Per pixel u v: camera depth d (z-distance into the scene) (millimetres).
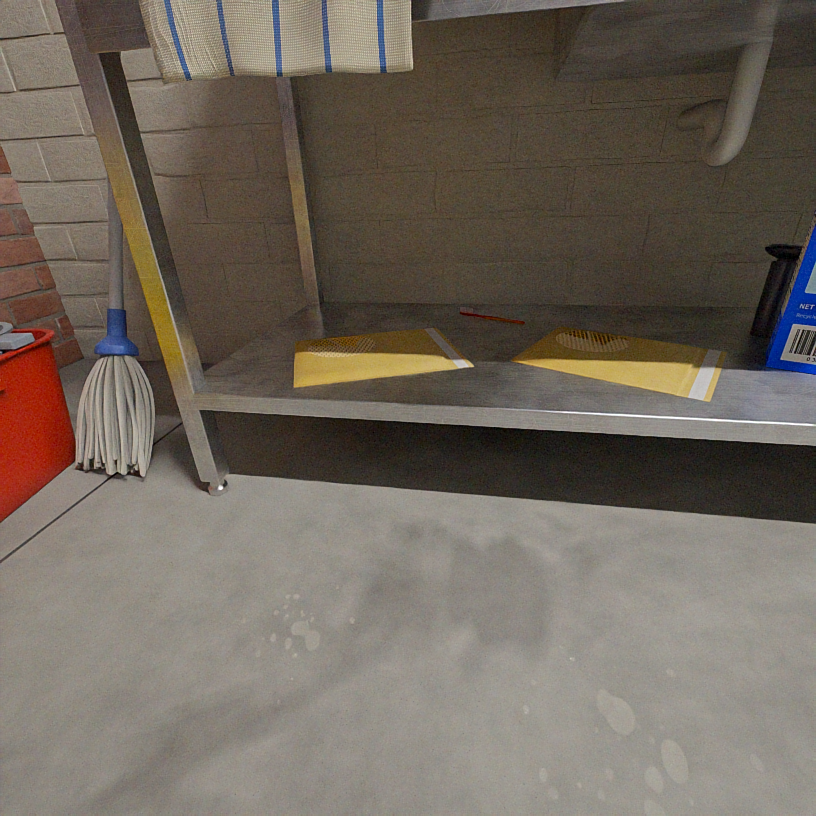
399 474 819
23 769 418
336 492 777
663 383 642
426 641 521
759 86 614
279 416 1039
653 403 603
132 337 1370
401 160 1020
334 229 1117
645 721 437
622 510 712
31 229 1257
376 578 606
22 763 422
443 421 628
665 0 437
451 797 389
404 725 441
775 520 681
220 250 1195
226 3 379
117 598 590
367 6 366
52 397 824
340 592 587
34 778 411
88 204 1201
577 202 996
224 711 458
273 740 433
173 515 736
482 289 1119
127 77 1042
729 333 850
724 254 994
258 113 1029
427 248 1098
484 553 640
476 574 606
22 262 1238
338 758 418
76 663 510
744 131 636
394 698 464
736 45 605
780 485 755
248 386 698
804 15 495
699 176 936
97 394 803
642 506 719
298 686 479
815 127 868
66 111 1102
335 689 475
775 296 786
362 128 1005
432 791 393
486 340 859
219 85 1017
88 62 500
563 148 955
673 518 692
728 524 676
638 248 1020
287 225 1133
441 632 530
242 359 808
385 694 468
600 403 608
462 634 527
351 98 983
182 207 1160
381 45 381
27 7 1013
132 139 546
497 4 404
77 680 492
